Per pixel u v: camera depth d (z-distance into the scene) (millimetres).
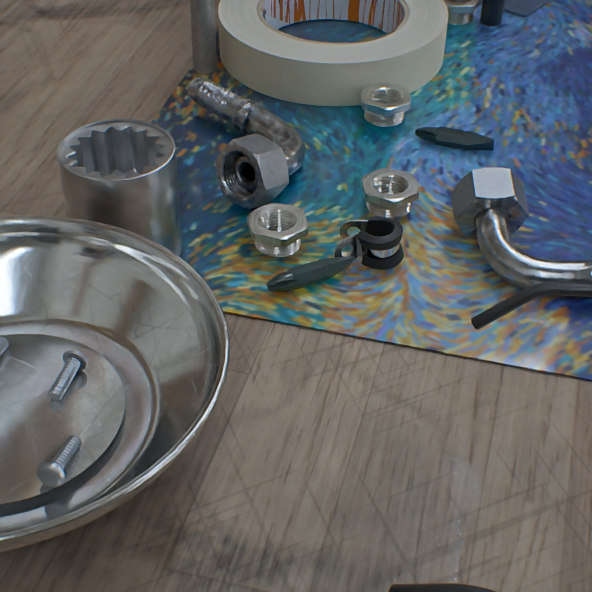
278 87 541
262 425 370
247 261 440
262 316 413
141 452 339
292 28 608
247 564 325
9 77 561
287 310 416
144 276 381
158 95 549
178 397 348
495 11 605
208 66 561
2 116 530
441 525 338
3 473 328
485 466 357
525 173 494
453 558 328
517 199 434
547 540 334
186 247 447
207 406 314
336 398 381
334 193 480
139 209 408
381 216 439
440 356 399
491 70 571
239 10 569
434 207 472
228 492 347
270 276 433
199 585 319
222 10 569
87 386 357
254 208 470
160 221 418
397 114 522
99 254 388
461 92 553
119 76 564
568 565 327
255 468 355
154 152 430
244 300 421
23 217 388
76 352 358
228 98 514
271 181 455
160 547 330
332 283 430
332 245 450
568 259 444
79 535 333
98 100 544
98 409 349
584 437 368
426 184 486
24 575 322
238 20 560
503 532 336
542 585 321
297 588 319
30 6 627
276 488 348
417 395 382
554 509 344
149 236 419
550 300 423
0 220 386
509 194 433
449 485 350
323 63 525
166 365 363
